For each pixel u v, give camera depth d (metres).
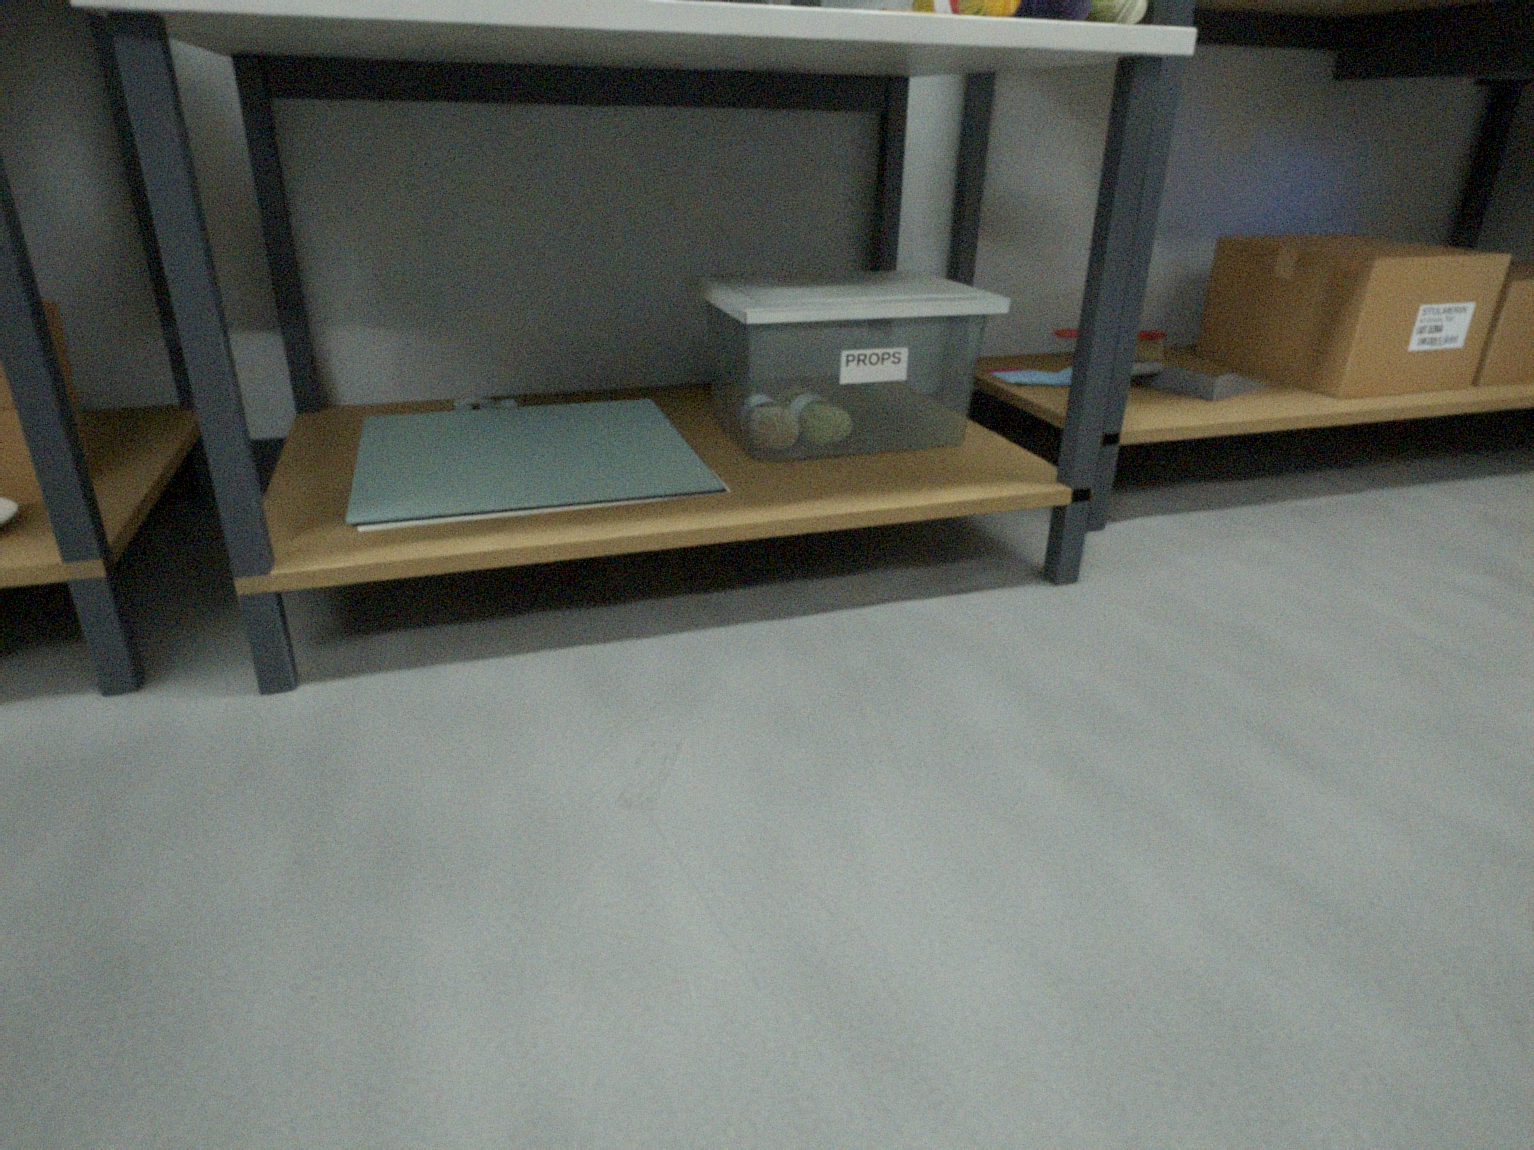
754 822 0.996
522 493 1.356
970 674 1.272
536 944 0.844
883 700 1.211
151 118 0.940
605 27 1.002
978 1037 0.765
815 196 1.950
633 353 1.961
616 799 1.026
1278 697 1.232
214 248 1.668
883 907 0.890
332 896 0.892
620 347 1.948
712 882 0.916
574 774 1.064
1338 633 1.392
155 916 0.867
